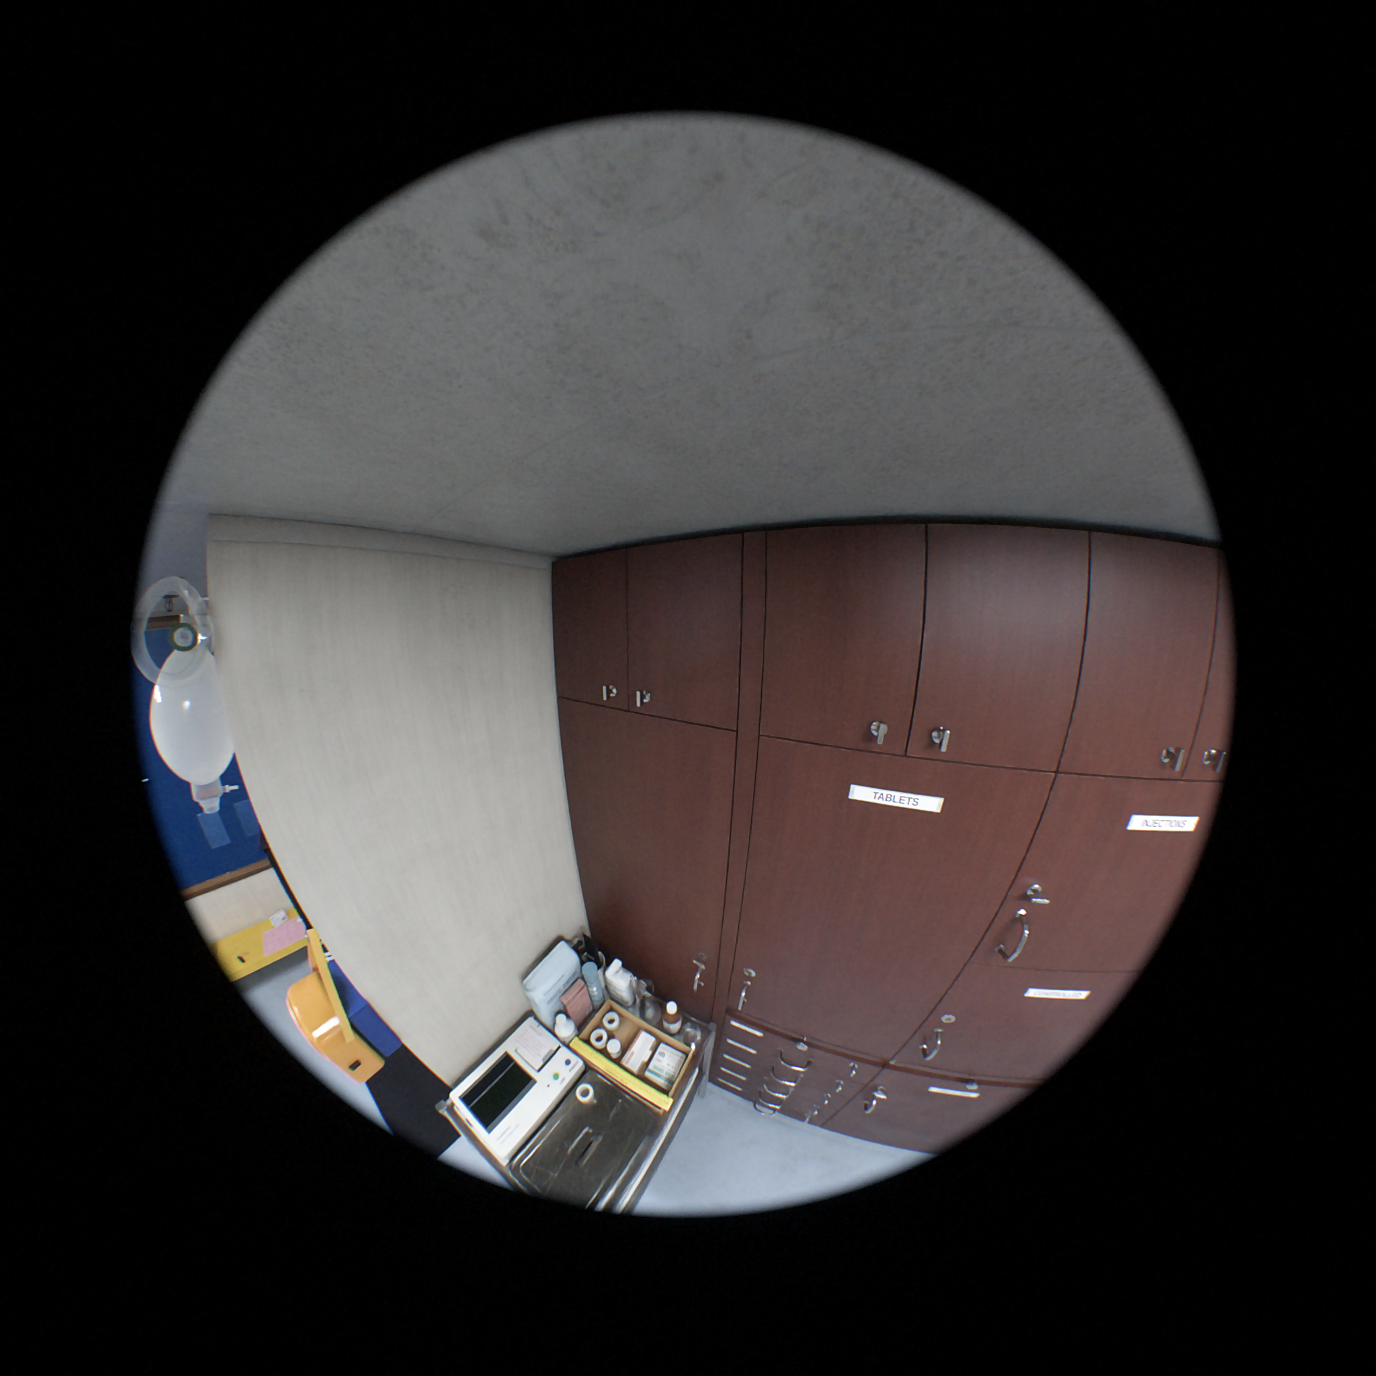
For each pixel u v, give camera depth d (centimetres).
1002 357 9.8
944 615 36.0
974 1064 33.1
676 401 18.9
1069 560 26.4
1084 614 26.2
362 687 38.6
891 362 12.9
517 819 67.4
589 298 10.2
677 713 59.2
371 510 30.8
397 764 43.7
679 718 59.2
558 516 43.3
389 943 37.7
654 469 29.8
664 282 9.6
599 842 77.6
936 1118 35.8
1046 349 8.0
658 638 59.0
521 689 67.9
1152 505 15.5
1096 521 23.7
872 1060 47.2
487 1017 52.9
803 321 11.4
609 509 41.6
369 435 16.8
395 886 41.0
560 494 35.2
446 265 6.9
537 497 35.4
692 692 57.0
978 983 34.8
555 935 77.4
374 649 40.1
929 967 39.8
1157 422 7.6
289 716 29.0
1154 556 19.5
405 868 43.2
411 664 45.8
